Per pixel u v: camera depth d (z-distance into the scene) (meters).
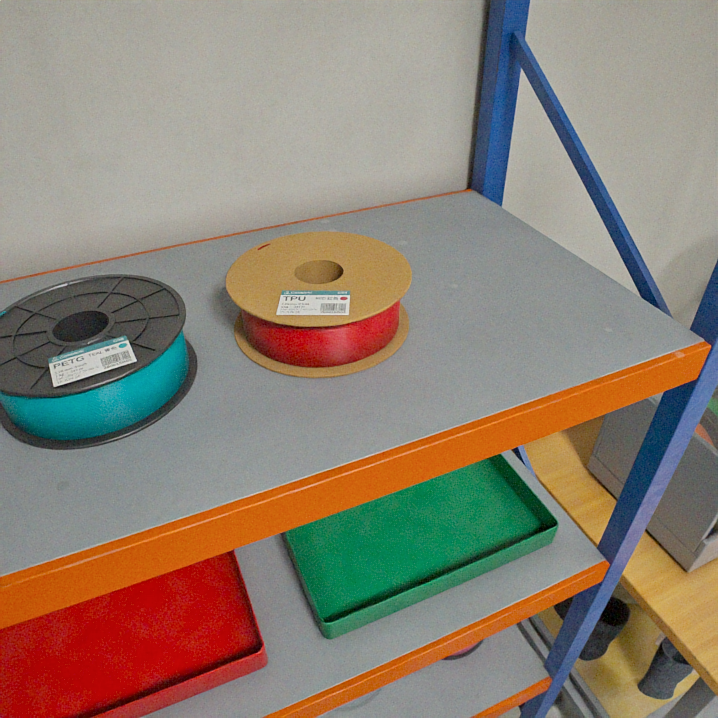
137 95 0.716
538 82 0.789
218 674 0.727
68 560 0.421
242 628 0.810
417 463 0.520
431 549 0.911
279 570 0.888
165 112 0.742
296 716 0.736
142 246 0.831
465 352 0.616
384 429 0.526
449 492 1.001
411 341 0.633
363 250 0.659
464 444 0.533
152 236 0.829
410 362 0.604
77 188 0.750
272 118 0.803
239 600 0.844
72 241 0.786
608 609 1.450
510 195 1.054
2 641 0.790
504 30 0.806
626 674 1.481
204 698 0.738
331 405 0.553
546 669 1.167
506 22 0.800
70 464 0.495
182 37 0.700
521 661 1.184
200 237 0.860
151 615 0.825
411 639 0.800
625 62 0.987
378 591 0.855
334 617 0.823
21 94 0.663
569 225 1.160
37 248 0.771
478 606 0.837
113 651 0.782
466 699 1.127
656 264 1.353
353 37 0.783
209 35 0.711
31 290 0.730
